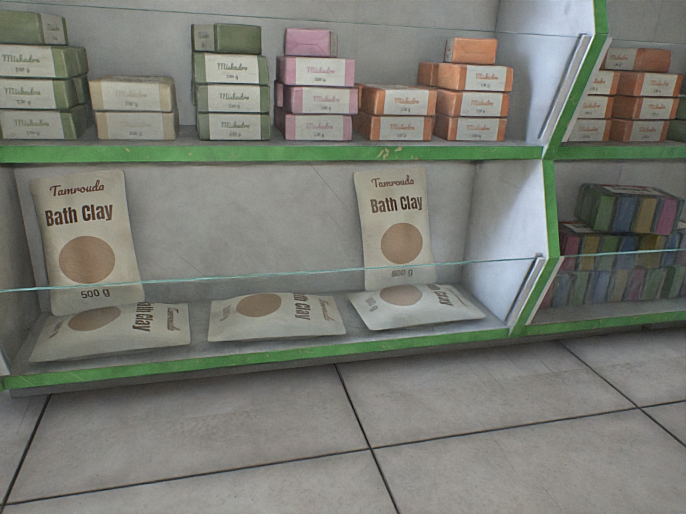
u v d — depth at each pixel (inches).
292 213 33.29
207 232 32.35
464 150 27.01
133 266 29.74
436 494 22.31
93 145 22.61
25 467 22.72
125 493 21.64
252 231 33.06
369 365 31.35
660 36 35.24
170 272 32.70
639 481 23.53
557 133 27.35
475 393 29.18
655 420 27.70
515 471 23.76
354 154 25.59
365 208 33.05
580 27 24.99
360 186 33.21
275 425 25.97
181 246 32.26
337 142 26.28
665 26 35.05
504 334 32.36
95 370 26.37
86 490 21.73
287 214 33.23
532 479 23.35
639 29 34.65
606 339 35.59
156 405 27.00
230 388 28.63
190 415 26.39
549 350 33.89
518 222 30.81
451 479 23.14
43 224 28.39
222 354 28.07
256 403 27.51
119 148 22.79
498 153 27.57
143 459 23.46
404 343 30.66
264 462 23.61
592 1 24.15
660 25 34.93
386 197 33.01
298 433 25.50
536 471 23.82
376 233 32.88
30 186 28.69
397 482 22.83
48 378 25.89
